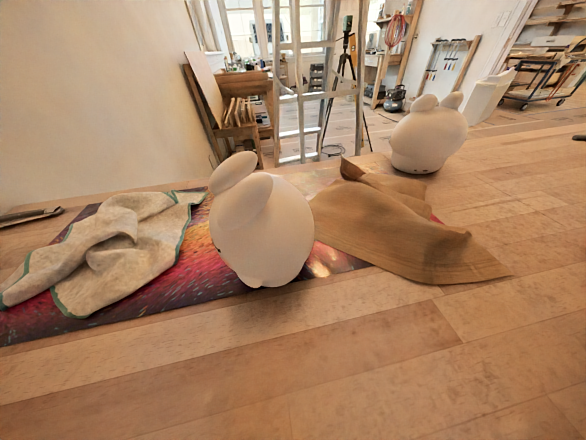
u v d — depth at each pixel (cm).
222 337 17.2
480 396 13.5
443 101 30.7
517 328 16.5
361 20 87.1
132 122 71.9
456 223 26.1
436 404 13.4
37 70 43.2
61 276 21.6
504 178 33.5
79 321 18.8
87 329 18.4
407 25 330.3
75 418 13.8
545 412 12.8
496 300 18.3
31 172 38.8
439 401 13.5
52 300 20.7
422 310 18.0
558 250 22.1
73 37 53.7
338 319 17.8
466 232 21.3
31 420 13.9
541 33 480.0
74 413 14.0
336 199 28.7
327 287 20.2
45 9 47.4
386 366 15.1
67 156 46.3
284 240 14.0
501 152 40.8
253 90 207.9
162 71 103.3
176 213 29.9
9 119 36.9
